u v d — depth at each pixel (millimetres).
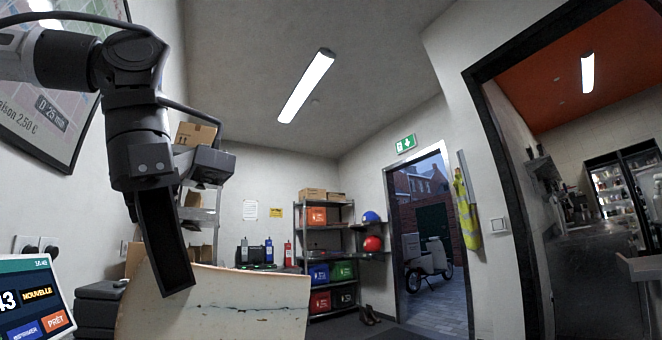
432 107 2240
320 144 3367
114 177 119
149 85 147
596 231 1055
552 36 718
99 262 592
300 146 3397
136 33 145
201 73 1708
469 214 1583
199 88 1893
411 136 2437
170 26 981
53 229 359
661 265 387
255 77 1860
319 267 2707
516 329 678
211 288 137
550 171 1796
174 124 1632
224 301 139
